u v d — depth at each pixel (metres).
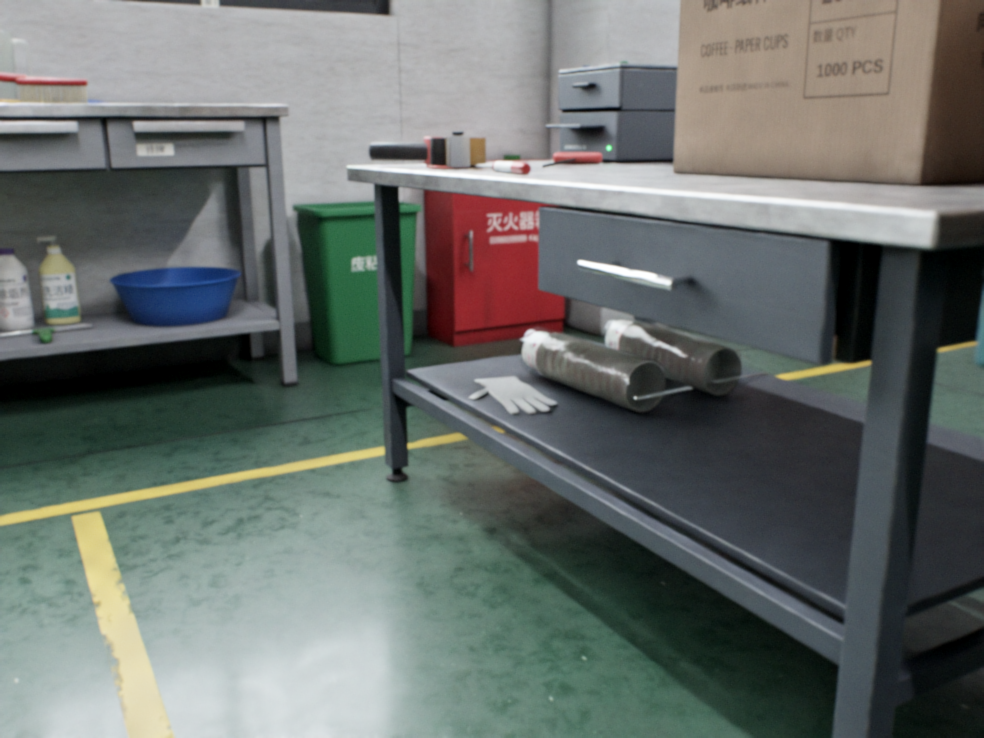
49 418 2.408
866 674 0.875
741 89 1.213
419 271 3.290
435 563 1.577
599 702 1.189
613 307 1.097
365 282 2.895
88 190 2.710
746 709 1.172
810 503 1.200
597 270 1.041
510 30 3.254
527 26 3.282
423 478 1.966
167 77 2.746
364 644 1.329
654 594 1.465
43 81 2.231
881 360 0.813
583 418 1.564
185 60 2.760
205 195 2.874
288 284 2.620
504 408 1.625
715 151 1.271
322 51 2.951
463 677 1.246
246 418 2.393
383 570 1.554
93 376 2.825
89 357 2.812
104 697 1.209
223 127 2.406
